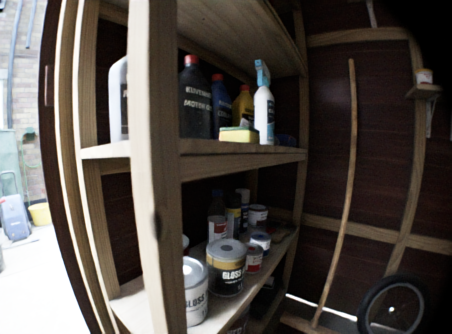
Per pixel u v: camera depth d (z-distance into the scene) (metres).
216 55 0.612
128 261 0.557
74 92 0.319
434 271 0.446
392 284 0.551
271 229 0.805
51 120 0.380
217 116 0.506
